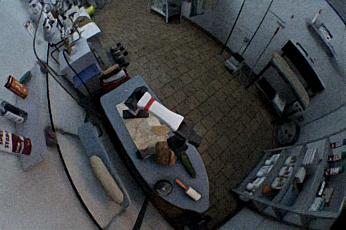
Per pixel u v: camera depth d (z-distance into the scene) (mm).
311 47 665
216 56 2317
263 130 1653
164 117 462
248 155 1519
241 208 1098
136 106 485
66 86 1107
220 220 1127
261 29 1372
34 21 677
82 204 387
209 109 1865
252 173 1279
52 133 507
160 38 2566
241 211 1045
